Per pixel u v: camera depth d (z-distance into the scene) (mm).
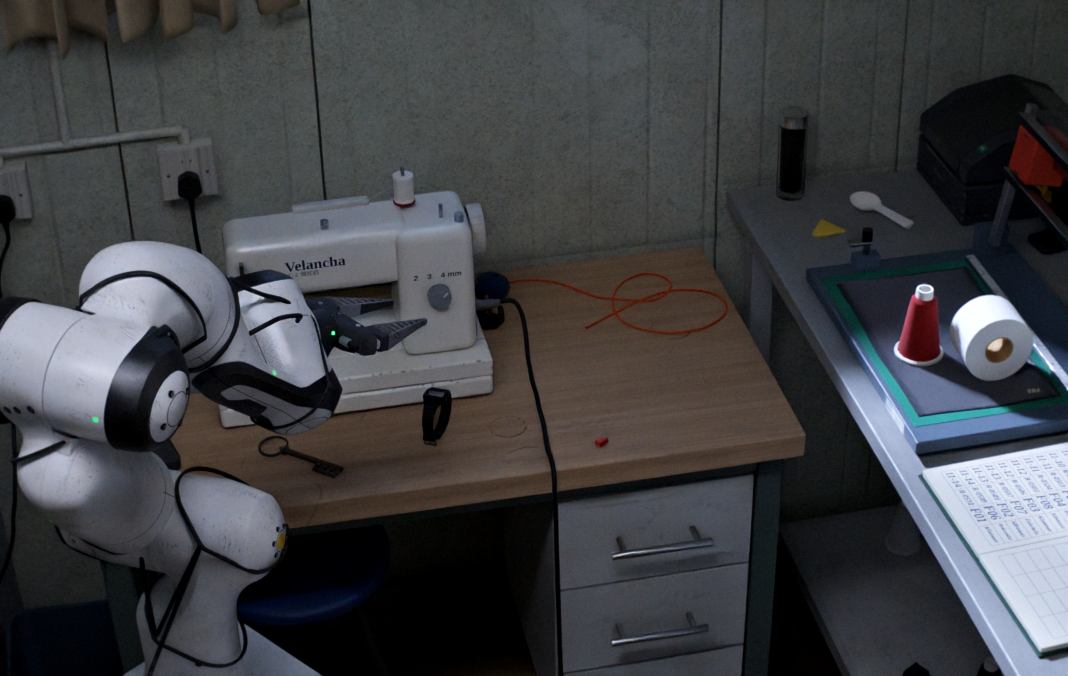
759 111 3025
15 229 2876
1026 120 2647
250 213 2945
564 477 2615
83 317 1678
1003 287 2733
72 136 2814
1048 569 2214
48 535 3194
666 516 2731
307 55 2822
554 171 3012
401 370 2703
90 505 1706
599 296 2980
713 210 3108
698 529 2756
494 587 3437
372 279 2663
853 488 3492
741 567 2813
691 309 2949
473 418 2715
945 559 2272
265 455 2639
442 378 2721
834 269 2789
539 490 2618
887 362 2573
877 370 2559
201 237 2950
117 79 2780
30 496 1699
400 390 2719
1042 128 2630
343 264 2639
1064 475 2371
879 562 3306
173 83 2802
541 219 3054
